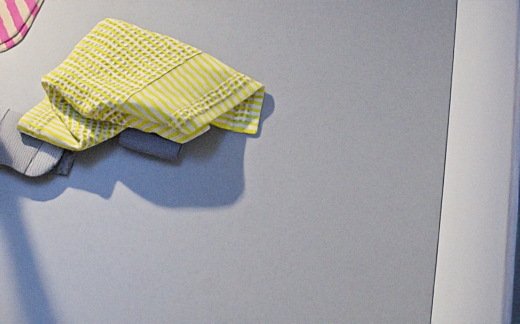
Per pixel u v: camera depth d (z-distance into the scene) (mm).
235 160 1150
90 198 1131
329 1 1249
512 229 461
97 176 1143
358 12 1240
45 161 1135
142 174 1143
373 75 1199
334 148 1155
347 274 1085
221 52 1216
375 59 1209
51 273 1090
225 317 1065
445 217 1059
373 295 1073
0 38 1227
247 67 1206
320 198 1126
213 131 1167
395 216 1115
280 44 1220
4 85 1201
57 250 1102
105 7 1250
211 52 1217
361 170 1141
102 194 1133
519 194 466
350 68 1203
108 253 1100
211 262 1094
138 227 1114
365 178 1137
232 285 1081
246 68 1205
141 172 1144
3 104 1188
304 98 1185
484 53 876
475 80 926
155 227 1113
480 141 827
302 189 1132
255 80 1198
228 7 1247
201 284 1082
